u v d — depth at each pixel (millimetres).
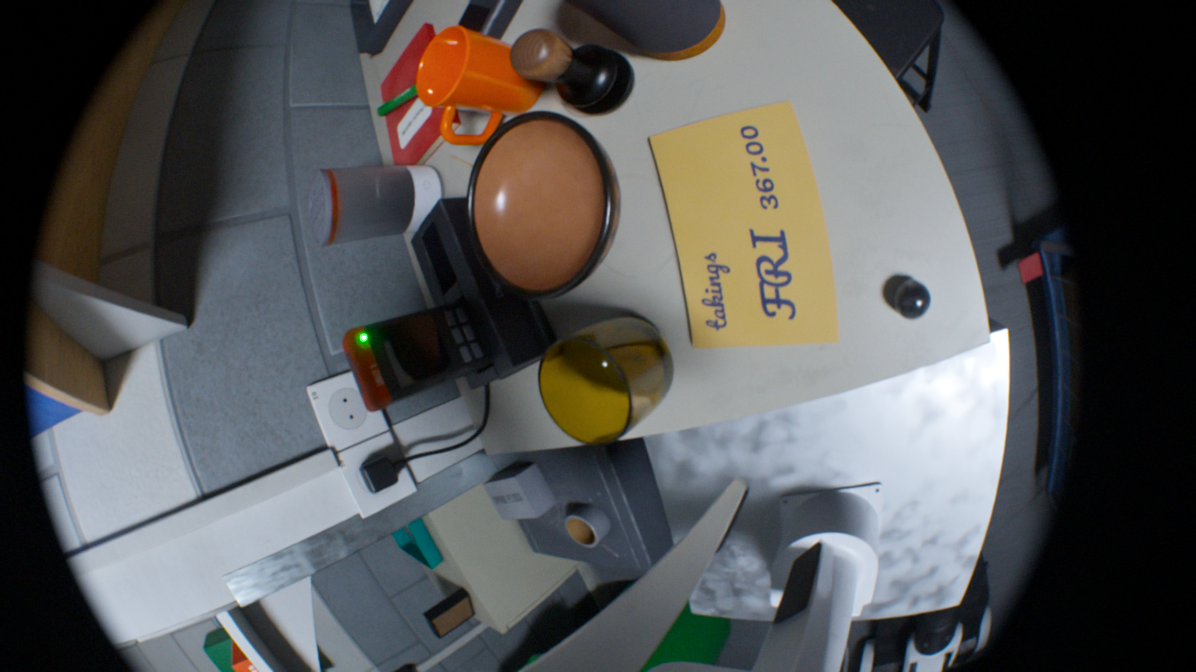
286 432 337
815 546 92
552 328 362
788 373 225
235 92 320
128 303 158
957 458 185
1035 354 281
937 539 198
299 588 330
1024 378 319
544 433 413
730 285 230
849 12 201
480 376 361
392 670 890
